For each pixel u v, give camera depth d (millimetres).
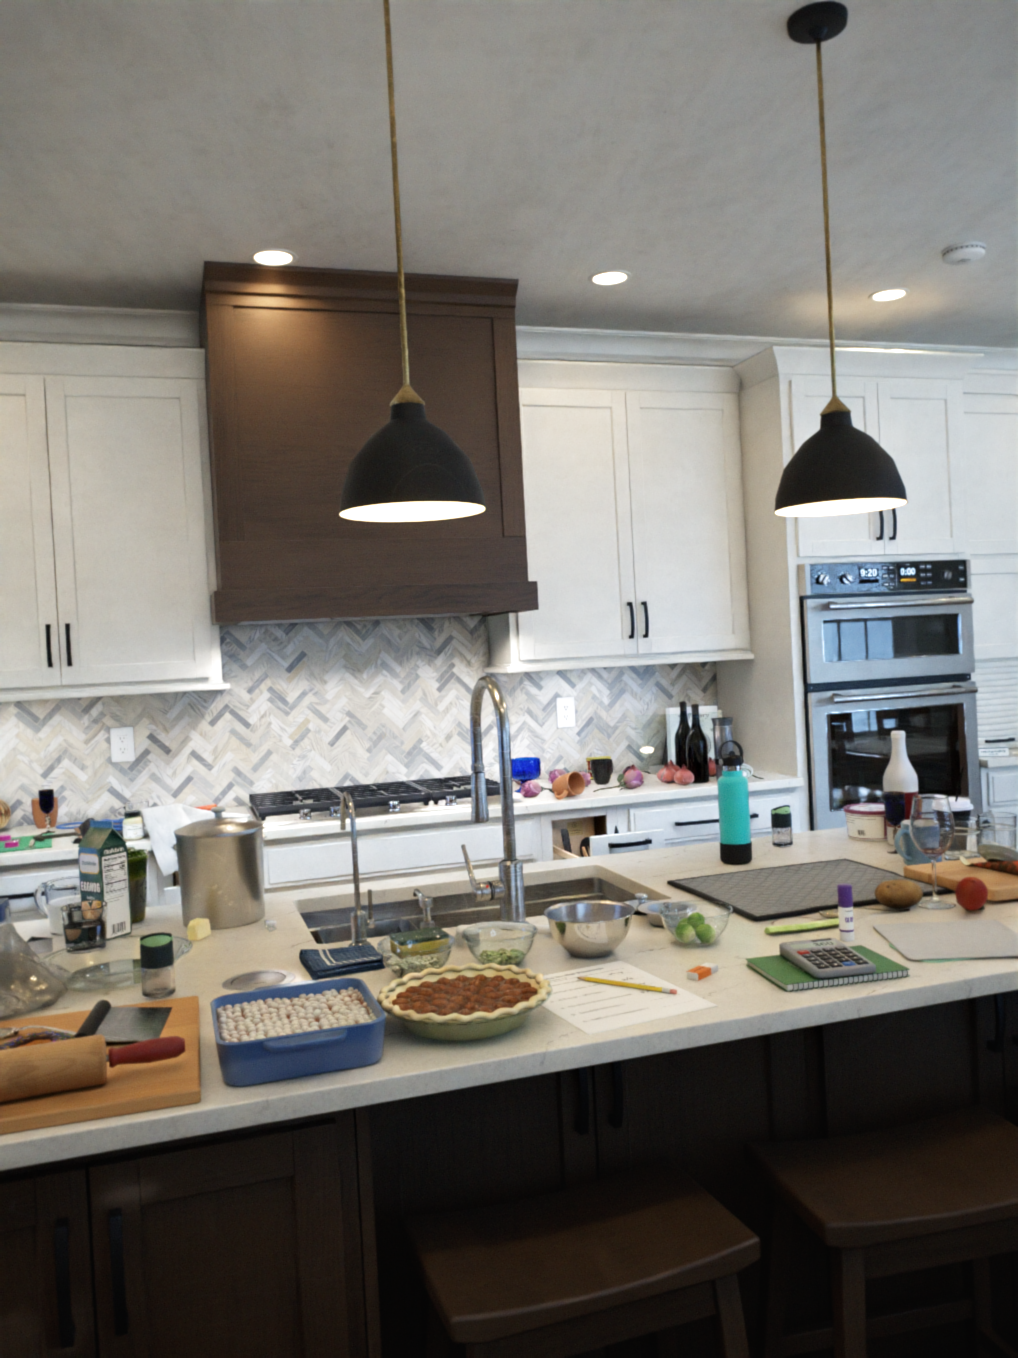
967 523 4402
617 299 4100
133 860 2302
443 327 3795
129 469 3700
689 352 4670
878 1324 1812
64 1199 1306
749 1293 1906
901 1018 2003
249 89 2465
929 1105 2022
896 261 3836
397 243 2017
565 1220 1587
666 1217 1568
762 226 3445
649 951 1906
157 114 2556
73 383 3637
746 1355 1485
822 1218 1526
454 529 3807
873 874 2387
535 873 2644
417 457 1915
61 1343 1281
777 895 2246
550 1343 1406
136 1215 1331
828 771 4144
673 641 4315
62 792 3921
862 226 3489
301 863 3565
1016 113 2770
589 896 2673
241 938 2141
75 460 3647
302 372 3646
